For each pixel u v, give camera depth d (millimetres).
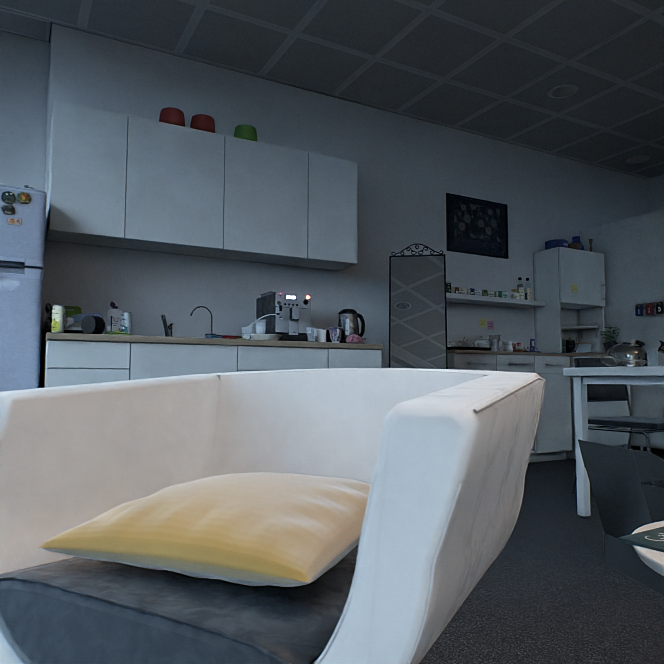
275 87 4322
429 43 3825
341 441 1123
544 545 2412
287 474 915
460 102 4642
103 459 970
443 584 522
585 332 5630
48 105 3632
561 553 2302
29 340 3000
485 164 5279
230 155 3789
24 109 3730
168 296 3850
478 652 1469
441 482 511
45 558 839
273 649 552
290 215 3968
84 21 3594
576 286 5291
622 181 6207
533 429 902
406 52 3932
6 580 748
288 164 3985
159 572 763
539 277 5410
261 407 1216
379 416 1099
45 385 2967
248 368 3438
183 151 3643
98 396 980
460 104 4675
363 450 1094
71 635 662
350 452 1106
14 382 2956
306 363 3621
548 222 5624
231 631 579
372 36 3747
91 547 748
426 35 3736
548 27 3647
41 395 902
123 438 1010
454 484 506
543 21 3586
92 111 3400
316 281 4382
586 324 5624
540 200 5591
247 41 3808
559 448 4871
